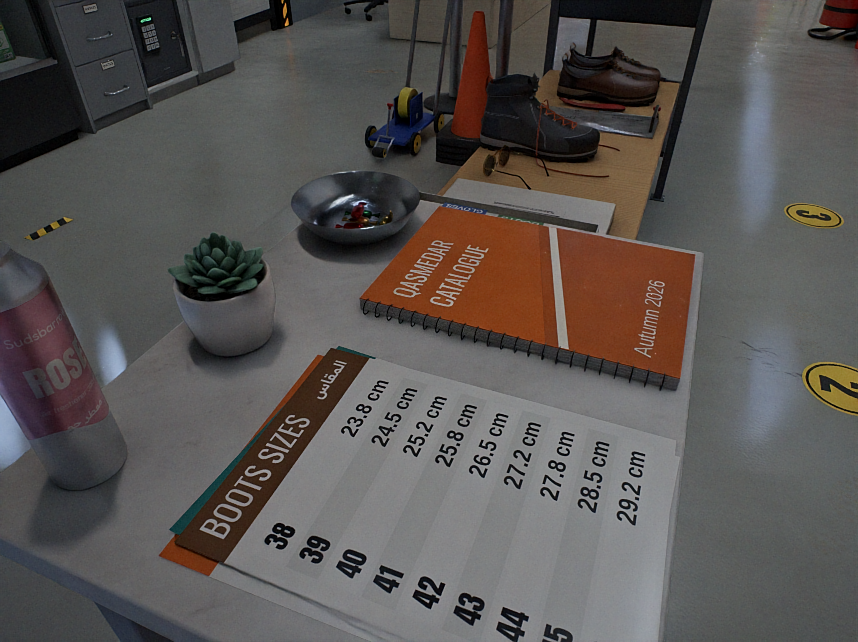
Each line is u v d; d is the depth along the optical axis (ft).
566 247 2.167
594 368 1.719
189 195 7.911
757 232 7.085
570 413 1.574
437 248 2.164
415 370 1.707
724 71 12.327
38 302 1.143
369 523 1.319
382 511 1.343
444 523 1.318
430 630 1.137
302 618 1.164
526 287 1.967
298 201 2.330
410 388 1.650
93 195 7.921
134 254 6.744
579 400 1.625
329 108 10.611
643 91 5.990
